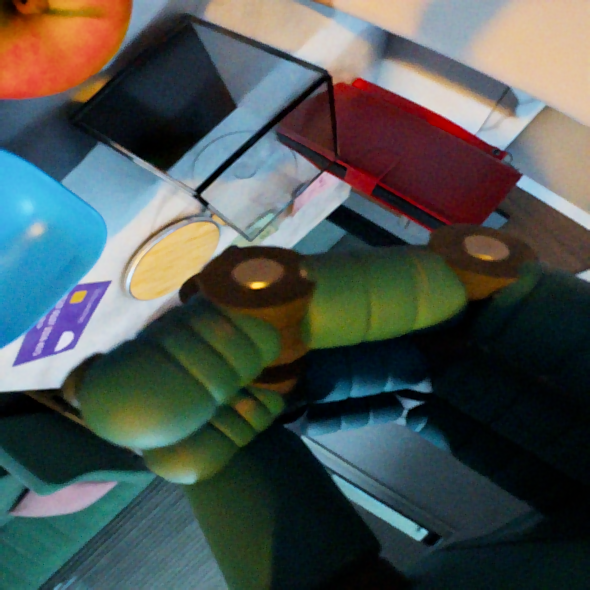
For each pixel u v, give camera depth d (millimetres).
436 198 234
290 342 53
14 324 151
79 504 1410
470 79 266
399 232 2210
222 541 50
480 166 251
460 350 67
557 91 121
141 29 128
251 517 51
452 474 1829
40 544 1578
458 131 275
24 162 95
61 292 155
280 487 54
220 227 328
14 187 132
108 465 1439
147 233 248
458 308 53
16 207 142
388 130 256
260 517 50
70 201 136
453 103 299
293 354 56
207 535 53
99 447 1537
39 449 1245
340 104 264
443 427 80
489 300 52
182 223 262
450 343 68
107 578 1693
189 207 264
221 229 333
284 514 51
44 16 67
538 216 360
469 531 1742
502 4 105
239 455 58
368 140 250
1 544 1551
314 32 205
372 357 67
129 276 258
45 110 126
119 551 1745
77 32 72
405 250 55
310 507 52
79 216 147
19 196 138
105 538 1762
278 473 56
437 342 69
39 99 121
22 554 1561
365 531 53
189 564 1737
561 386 50
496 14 109
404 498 1791
